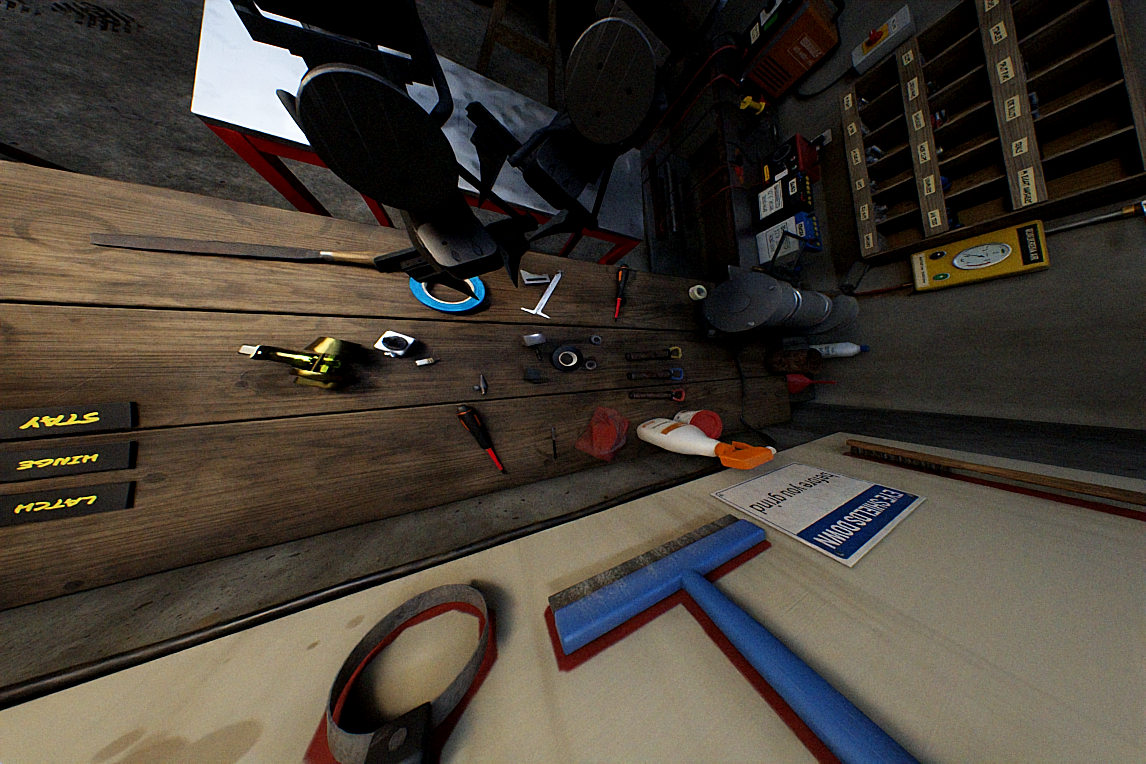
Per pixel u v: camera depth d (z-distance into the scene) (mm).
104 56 844
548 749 132
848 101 967
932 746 128
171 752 137
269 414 336
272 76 348
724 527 289
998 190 755
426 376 419
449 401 431
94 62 834
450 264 171
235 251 328
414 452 402
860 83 952
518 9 1551
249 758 134
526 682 161
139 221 302
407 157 123
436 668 171
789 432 754
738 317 563
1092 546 252
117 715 154
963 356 872
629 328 623
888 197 940
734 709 145
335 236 382
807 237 975
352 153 115
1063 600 199
